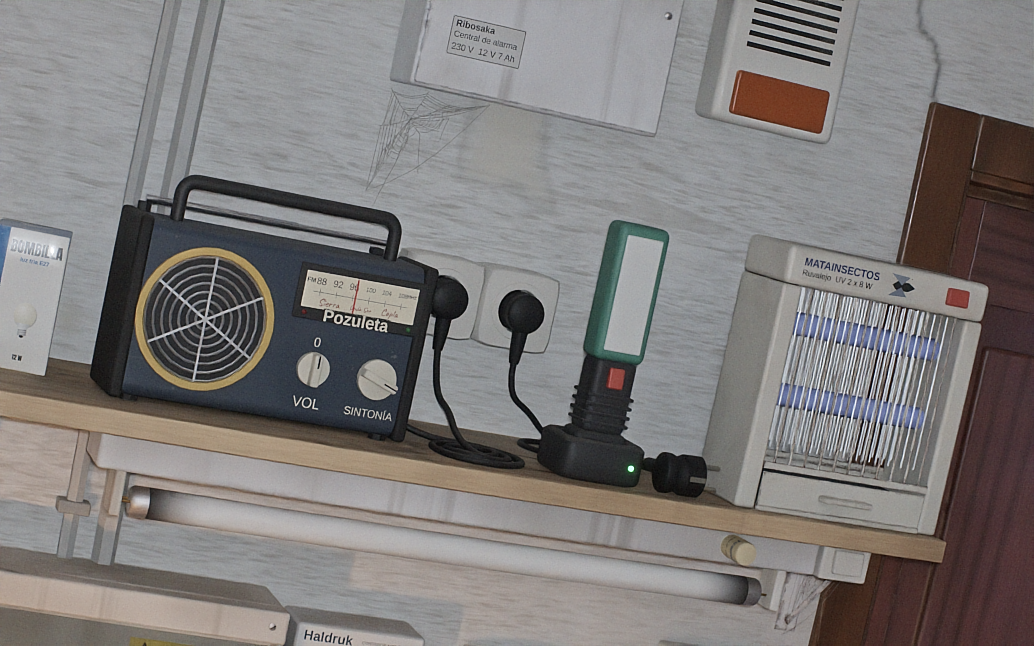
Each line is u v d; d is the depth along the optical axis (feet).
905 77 7.110
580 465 6.164
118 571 6.336
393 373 6.066
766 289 6.377
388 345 6.072
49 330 5.916
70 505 6.338
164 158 6.356
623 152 6.822
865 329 6.388
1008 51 7.226
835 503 6.376
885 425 6.701
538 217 6.759
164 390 5.851
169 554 6.517
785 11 6.759
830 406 6.512
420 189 6.623
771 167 6.994
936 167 7.147
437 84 6.331
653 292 6.224
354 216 6.063
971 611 8.096
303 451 5.809
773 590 6.513
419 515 6.060
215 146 6.401
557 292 6.646
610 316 6.190
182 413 5.827
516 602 6.905
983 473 8.030
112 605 6.147
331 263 5.979
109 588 6.141
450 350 6.723
